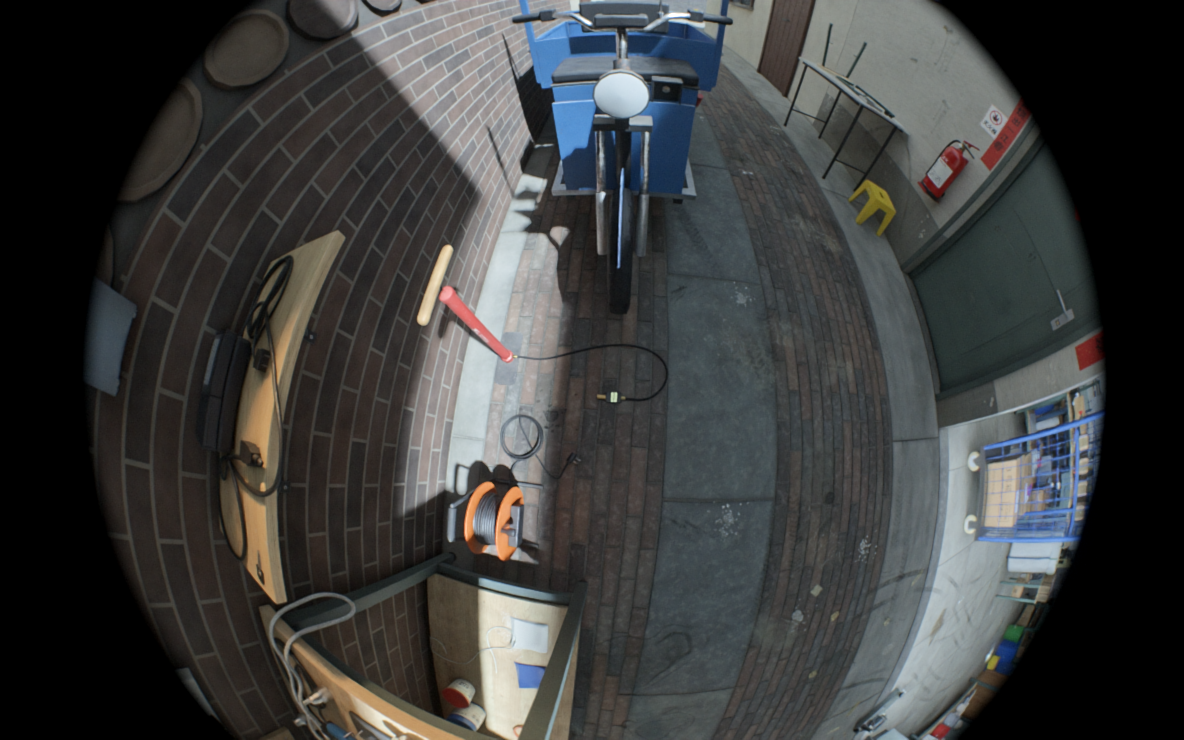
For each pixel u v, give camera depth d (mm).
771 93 1845
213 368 155
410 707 181
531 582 880
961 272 638
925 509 738
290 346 218
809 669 615
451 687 553
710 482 937
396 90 409
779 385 1007
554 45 769
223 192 122
